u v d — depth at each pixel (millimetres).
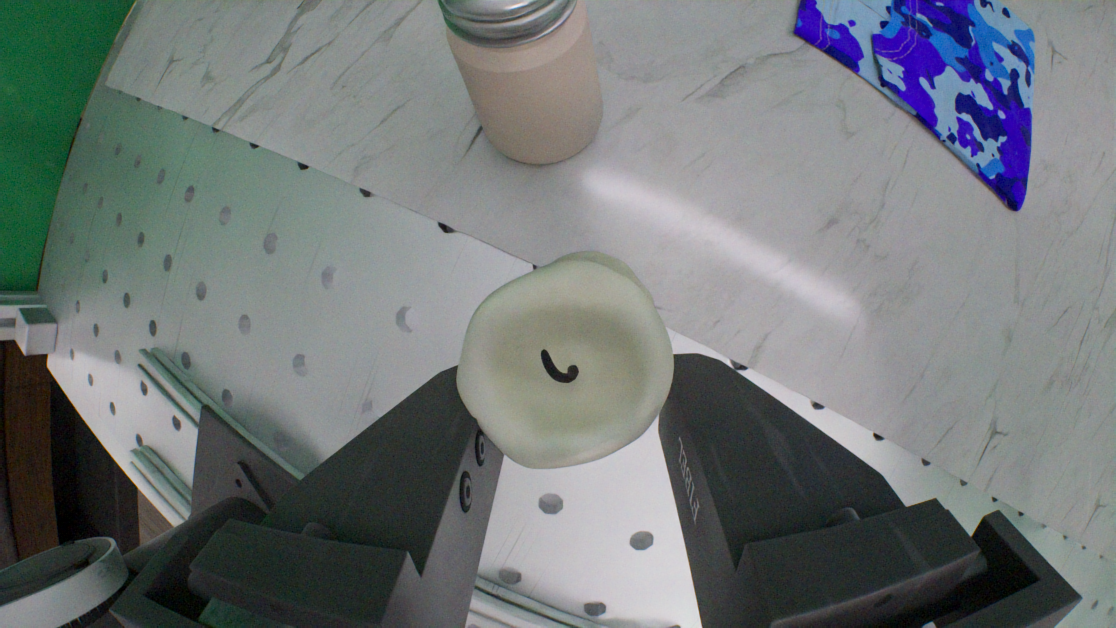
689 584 201
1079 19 155
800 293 192
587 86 147
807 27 178
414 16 203
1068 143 165
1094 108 159
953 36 166
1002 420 179
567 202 199
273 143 211
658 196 196
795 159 190
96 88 235
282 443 225
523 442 92
